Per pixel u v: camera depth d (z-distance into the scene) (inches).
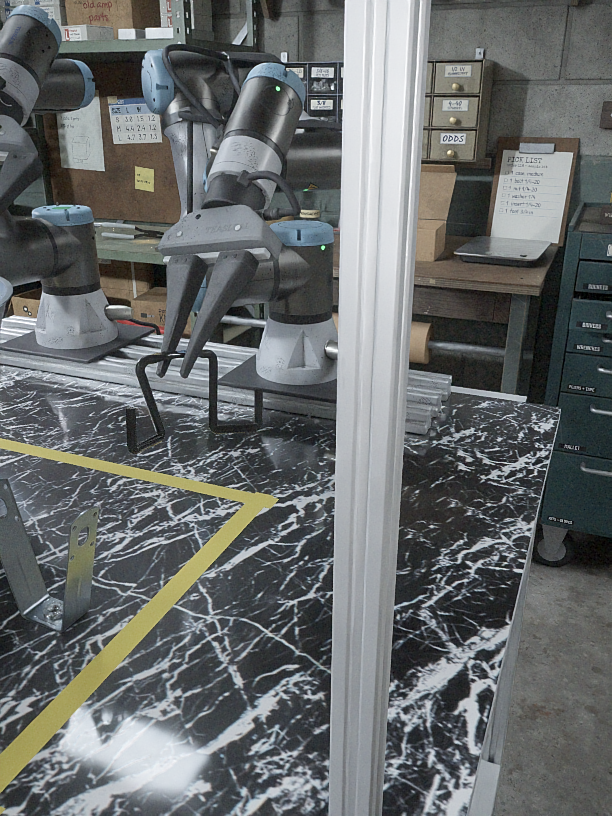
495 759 48.91
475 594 25.15
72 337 44.72
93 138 107.40
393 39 7.93
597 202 83.32
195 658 22.27
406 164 8.41
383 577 10.63
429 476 32.95
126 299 111.62
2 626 23.61
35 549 27.61
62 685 21.26
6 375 44.77
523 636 73.73
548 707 65.20
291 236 37.18
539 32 81.72
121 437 36.67
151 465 33.89
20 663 22.08
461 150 82.82
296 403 39.42
